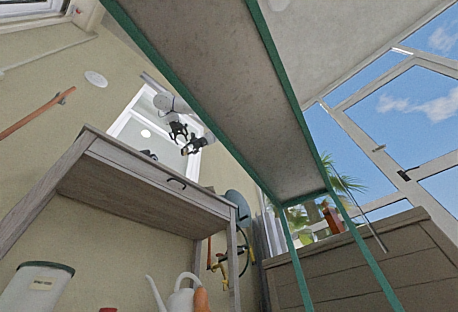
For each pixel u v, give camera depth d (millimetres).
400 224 810
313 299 902
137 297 852
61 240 772
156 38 513
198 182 1623
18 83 994
